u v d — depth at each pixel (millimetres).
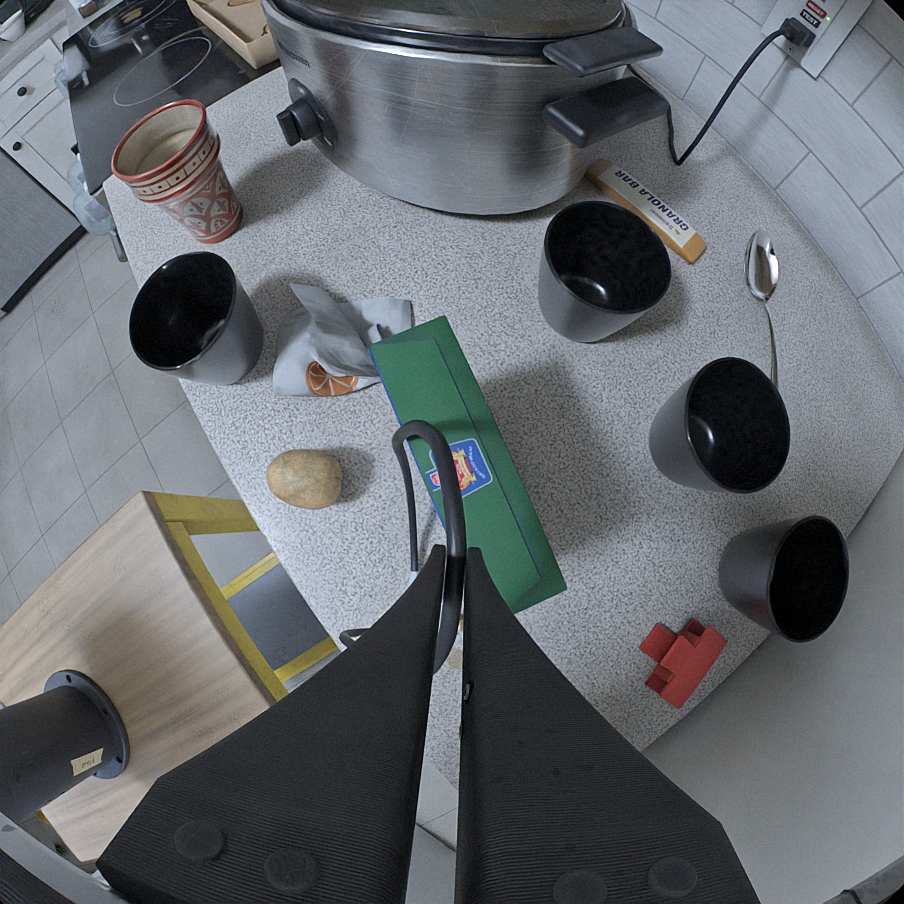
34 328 1317
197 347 316
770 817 152
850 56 164
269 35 342
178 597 332
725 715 262
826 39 170
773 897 101
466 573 107
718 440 301
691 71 327
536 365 323
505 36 167
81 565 334
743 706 256
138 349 244
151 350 260
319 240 339
